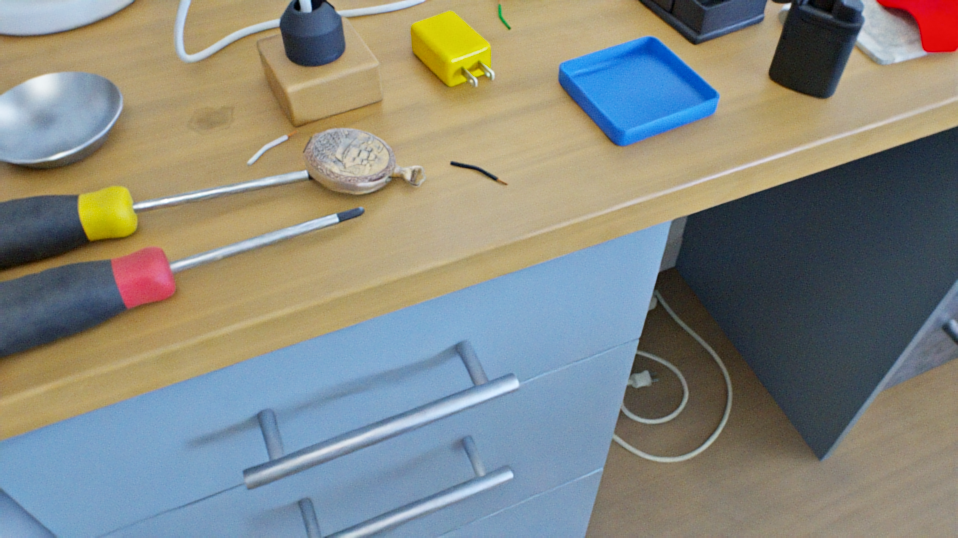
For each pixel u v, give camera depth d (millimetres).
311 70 456
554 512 797
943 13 517
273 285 389
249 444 478
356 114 476
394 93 490
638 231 479
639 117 471
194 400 424
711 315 1360
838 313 1039
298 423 483
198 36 531
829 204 992
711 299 1344
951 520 1120
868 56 517
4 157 433
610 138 458
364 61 462
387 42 526
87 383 359
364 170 420
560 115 476
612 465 1179
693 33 520
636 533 1110
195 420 438
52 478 424
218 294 385
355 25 539
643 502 1140
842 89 493
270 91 491
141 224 416
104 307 361
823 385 1117
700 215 1295
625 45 502
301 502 555
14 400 348
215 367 387
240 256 402
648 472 1171
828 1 446
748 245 1190
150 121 472
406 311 443
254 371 427
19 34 528
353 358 456
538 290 482
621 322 556
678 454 1190
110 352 363
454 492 559
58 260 400
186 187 435
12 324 343
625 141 452
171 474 468
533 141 460
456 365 508
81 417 397
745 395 1258
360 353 455
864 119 474
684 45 524
